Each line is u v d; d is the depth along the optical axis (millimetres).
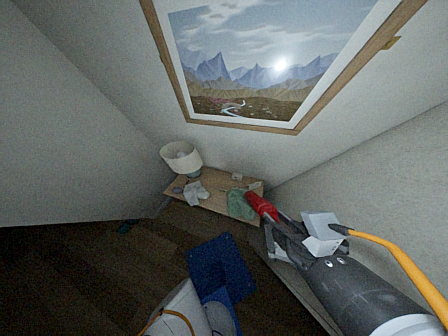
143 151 748
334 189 329
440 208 157
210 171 819
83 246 996
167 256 929
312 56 188
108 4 214
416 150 200
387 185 220
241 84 261
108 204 653
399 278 168
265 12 164
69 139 422
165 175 1078
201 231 1069
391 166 225
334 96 220
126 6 208
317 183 404
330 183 350
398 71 177
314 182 421
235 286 786
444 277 138
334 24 155
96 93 445
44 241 1033
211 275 718
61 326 681
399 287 166
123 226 1035
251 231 929
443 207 155
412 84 184
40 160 378
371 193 240
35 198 397
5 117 301
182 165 503
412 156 202
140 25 227
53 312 722
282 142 391
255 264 880
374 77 191
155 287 797
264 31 180
